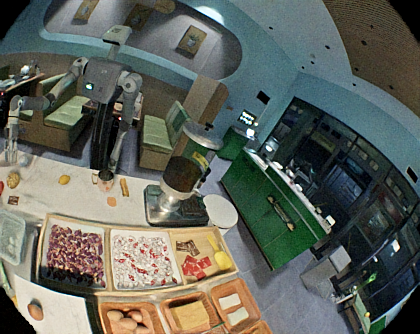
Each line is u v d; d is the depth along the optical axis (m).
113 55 0.606
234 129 3.629
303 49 2.137
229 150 3.843
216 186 2.763
